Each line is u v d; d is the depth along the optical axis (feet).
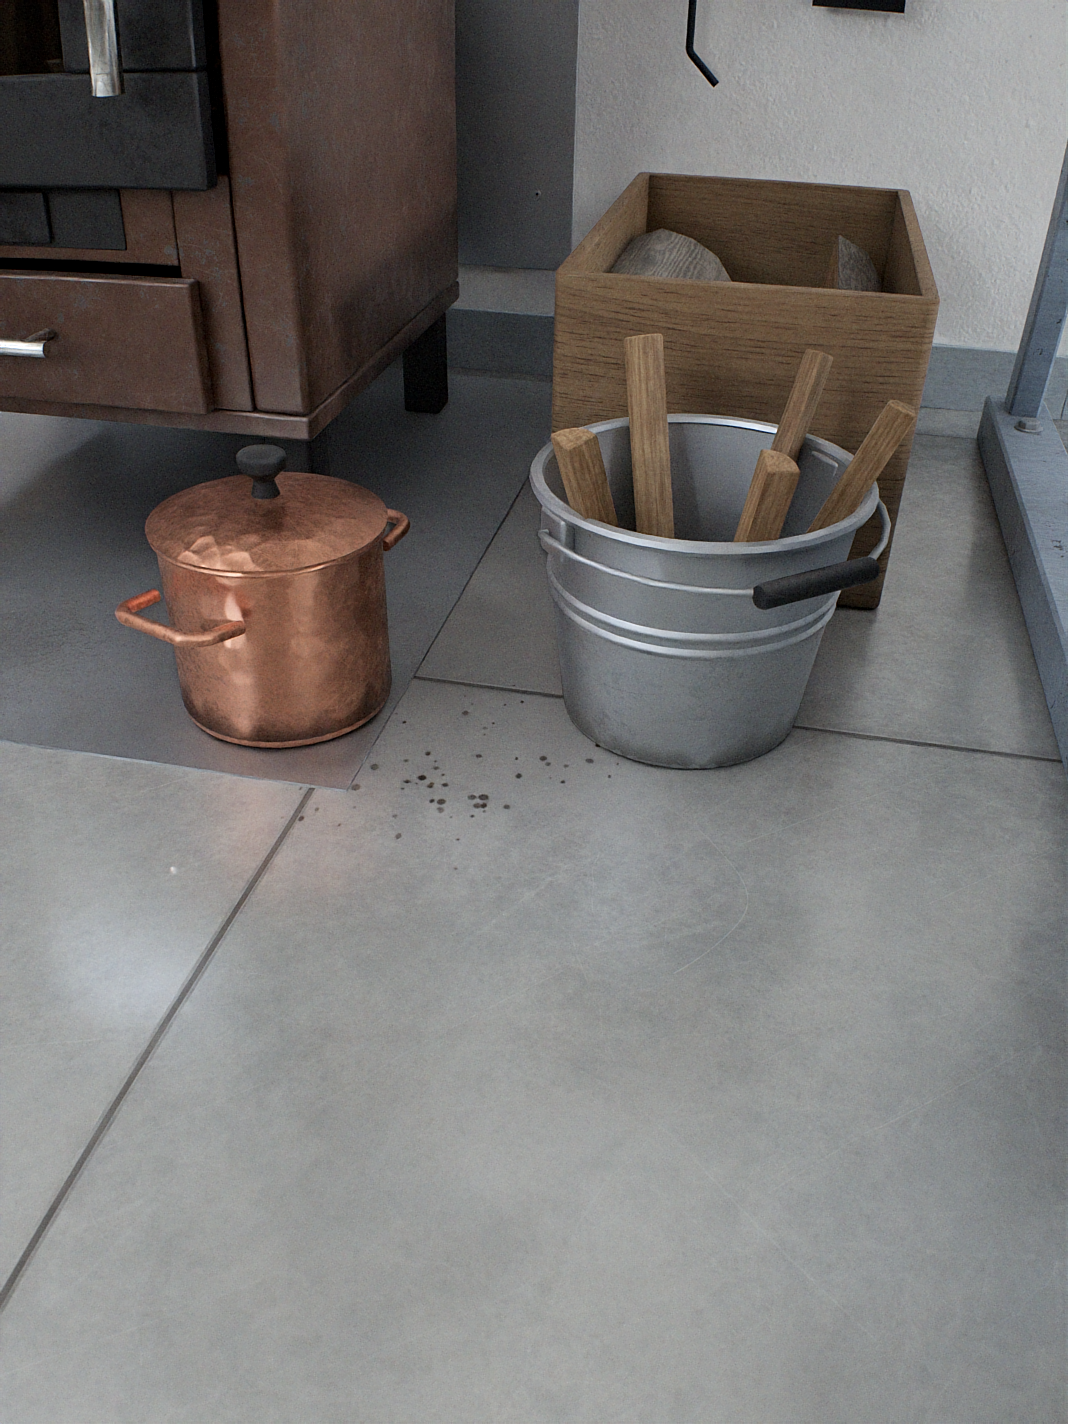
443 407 4.293
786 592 2.109
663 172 4.215
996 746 2.593
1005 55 3.785
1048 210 4.016
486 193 4.339
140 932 2.065
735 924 2.111
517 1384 1.432
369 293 3.300
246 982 1.973
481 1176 1.677
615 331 2.845
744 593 2.119
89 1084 1.793
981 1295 1.534
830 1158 1.714
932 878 2.227
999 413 3.906
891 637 2.985
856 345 2.749
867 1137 1.745
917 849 2.296
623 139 4.183
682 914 2.129
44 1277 1.524
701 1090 1.809
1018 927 2.121
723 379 2.853
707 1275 1.559
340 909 2.122
